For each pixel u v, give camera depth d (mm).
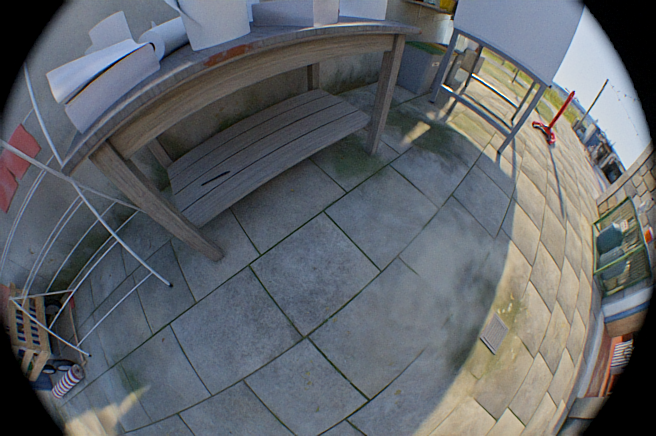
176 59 302
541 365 503
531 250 881
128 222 953
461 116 1521
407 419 527
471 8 632
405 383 620
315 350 704
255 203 1019
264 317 763
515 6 356
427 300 793
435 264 871
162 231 933
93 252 803
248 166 858
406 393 595
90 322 595
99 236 806
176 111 342
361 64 1405
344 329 747
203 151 908
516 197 1083
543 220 996
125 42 186
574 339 492
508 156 1305
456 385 581
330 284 837
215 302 780
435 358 662
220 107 990
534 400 388
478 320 724
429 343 703
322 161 1154
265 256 890
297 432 513
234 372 637
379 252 904
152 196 420
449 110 1549
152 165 902
